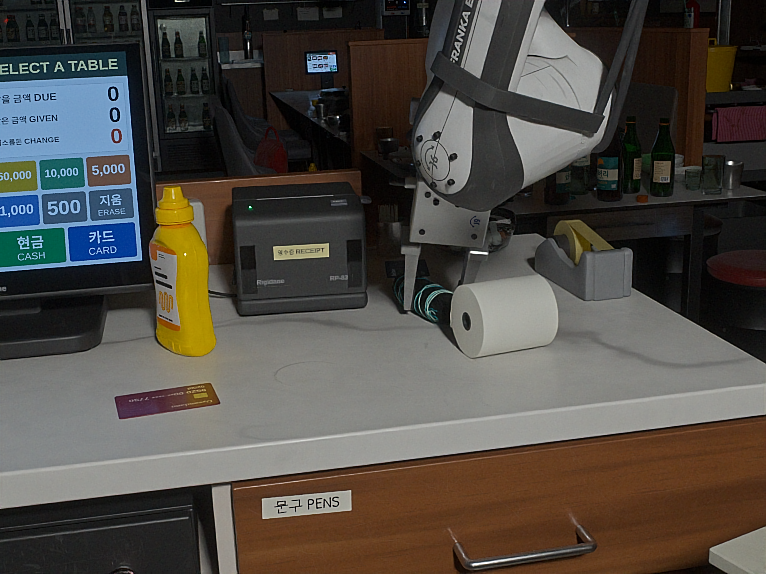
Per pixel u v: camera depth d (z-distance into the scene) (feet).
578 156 2.582
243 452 2.481
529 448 2.683
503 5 2.150
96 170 3.329
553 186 9.560
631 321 3.345
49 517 2.538
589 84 2.504
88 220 3.302
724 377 2.810
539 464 2.682
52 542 2.478
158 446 2.489
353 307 3.573
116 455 2.444
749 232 14.669
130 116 3.381
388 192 12.795
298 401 2.751
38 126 3.321
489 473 2.658
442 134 2.376
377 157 11.953
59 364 3.122
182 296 3.079
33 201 3.277
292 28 28.817
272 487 2.537
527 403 2.678
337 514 2.596
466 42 2.260
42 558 2.484
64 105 3.348
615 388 2.760
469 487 2.656
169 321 3.152
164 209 3.062
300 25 28.841
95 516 2.537
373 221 12.856
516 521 2.715
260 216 3.440
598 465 2.722
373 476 2.588
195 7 26.266
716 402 2.733
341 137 14.087
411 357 3.072
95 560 2.515
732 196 8.755
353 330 3.357
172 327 3.144
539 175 2.498
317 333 3.339
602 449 2.711
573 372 2.894
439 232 3.165
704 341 3.118
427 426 2.569
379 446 2.554
